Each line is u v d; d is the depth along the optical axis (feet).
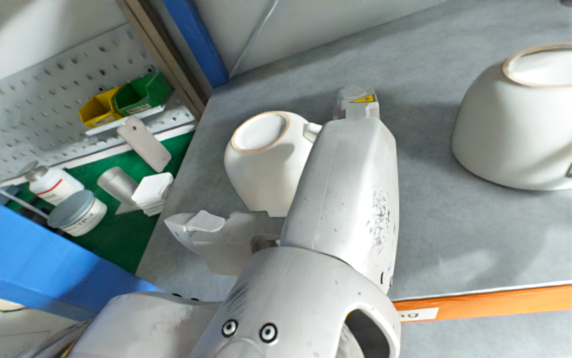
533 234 0.608
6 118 2.124
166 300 0.265
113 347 0.227
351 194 0.298
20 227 0.550
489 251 0.614
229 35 1.801
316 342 0.188
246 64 1.950
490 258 0.604
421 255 0.658
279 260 0.251
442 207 0.726
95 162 2.380
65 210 1.643
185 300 0.275
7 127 2.191
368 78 1.313
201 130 1.531
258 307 0.213
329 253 0.271
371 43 1.571
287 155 0.747
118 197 1.617
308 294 0.216
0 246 0.513
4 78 1.872
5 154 2.418
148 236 1.450
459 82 1.062
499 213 0.665
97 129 1.817
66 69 1.824
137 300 0.265
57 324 1.143
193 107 2.024
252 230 0.395
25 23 1.742
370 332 0.314
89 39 1.818
